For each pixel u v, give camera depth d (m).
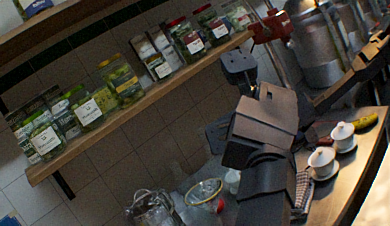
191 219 1.088
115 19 1.084
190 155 1.200
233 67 0.418
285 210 0.213
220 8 1.266
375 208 0.590
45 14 0.749
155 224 0.907
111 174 1.081
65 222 1.018
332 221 0.646
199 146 1.215
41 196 0.989
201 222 1.035
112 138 1.082
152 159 1.139
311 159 0.838
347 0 1.178
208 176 1.218
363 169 0.709
